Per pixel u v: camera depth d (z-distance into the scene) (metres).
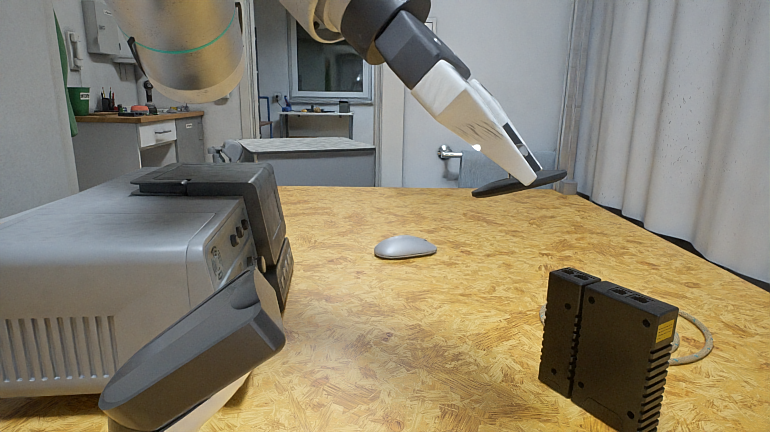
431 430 0.378
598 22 1.231
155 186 0.527
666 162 0.915
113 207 0.468
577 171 1.340
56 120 1.431
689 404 0.416
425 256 0.784
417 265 0.742
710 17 0.821
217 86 0.458
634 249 0.838
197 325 0.199
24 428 0.373
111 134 2.851
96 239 0.367
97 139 2.856
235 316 0.188
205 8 0.366
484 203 1.176
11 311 0.355
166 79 0.432
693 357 0.480
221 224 0.426
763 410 0.409
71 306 0.359
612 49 1.134
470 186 1.449
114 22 3.345
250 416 0.391
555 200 1.223
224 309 0.198
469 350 0.498
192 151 3.697
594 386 0.393
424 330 0.538
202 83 0.442
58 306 0.358
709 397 0.426
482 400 0.416
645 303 0.359
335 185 1.676
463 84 0.271
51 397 0.411
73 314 0.360
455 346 0.505
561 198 1.249
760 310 0.604
